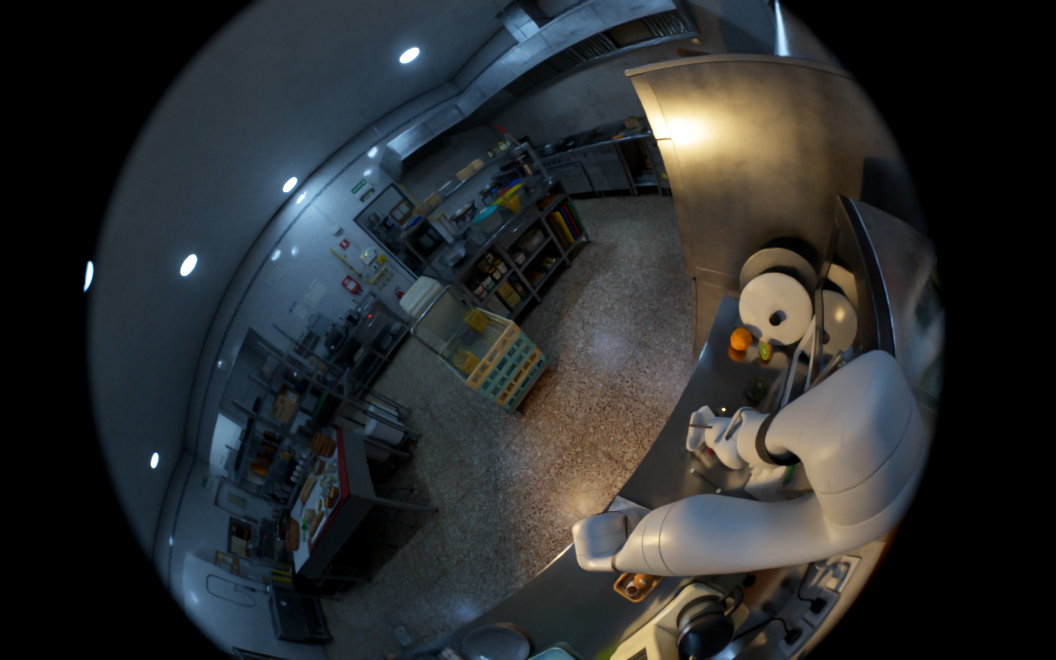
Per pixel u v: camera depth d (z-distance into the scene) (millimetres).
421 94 2819
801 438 69
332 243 3116
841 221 117
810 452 56
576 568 490
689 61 201
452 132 3499
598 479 1298
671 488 503
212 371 2077
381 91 1828
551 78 2147
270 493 1789
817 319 247
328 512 1159
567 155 2840
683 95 299
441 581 1269
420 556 1497
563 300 2390
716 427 354
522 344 1666
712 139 350
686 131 385
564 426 1645
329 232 3020
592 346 1901
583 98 2337
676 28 630
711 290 784
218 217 988
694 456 515
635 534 199
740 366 554
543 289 2667
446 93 3051
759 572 194
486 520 1485
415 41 1122
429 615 1062
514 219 2001
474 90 2184
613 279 2174
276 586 1212
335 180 2742
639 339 1692
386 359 3745
